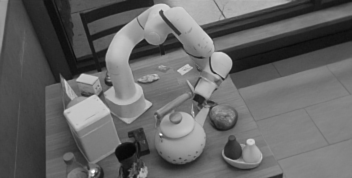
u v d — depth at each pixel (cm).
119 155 132.6
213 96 164.7
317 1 271.2
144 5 220.4
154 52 266.3
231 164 138.1
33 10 228.8
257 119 253.5
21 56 191.1
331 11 272.3
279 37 264.1
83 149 143.1
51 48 245.4
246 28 271.4
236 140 137.1
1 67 157.2
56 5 236.9
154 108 164.5
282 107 257.8
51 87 183.9
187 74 177.0
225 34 270.5
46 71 238.3
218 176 136.5
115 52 147.3
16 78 173.4
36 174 165.7
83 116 139.6
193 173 138.8
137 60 263.7
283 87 270.7
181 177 138.3
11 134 148.3
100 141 144.2
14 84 168.3
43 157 182.9
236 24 269.9
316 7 274.0
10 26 185.8
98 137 142.8
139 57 265.9
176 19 131.5
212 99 163.5
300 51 290.0
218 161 140.9
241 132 148.9
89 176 129.8
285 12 271.8
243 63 284.7
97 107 141.9
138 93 160.9
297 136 239.4
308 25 264.7
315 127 242.4
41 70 225.7
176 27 132.7
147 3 219.8
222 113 149.0
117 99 159.8
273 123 249.3
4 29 174.9
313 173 219.8
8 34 179.0
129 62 263.4
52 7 232.2
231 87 167.0
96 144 143.8
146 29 136.6
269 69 285.7
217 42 265.5
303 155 229.2
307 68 280.8
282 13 271.5
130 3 218.7
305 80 272.6
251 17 272.5
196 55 138.9
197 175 138.0
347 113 246.7
